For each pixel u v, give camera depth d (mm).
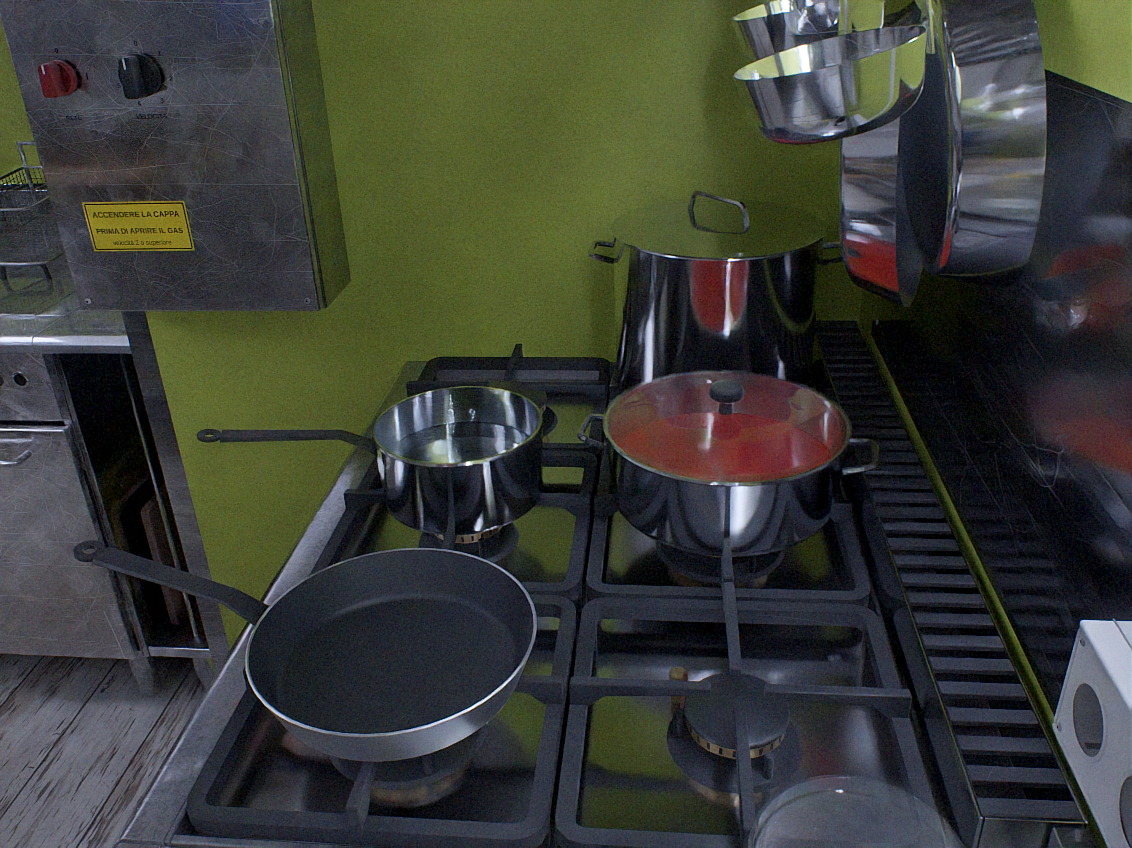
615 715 856
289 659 839
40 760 1995
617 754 816
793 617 920
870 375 1253
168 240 1343
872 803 760
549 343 1514
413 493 992
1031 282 755
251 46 1212
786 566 1044
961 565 877
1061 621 689
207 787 750
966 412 916
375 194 1430
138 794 1907
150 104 1258
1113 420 613
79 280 1386
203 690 2135
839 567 1039
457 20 1307
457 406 1134
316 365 1571
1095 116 643
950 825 691
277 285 1360
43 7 1214
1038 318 740
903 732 775
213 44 1215
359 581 901
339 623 882
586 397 1436
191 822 738
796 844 685
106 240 1352
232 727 807
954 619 810
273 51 1212
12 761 1995
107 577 1924
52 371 1743
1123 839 482
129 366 1958
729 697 813
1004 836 634
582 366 1466
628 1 1276
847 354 1307
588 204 1406
